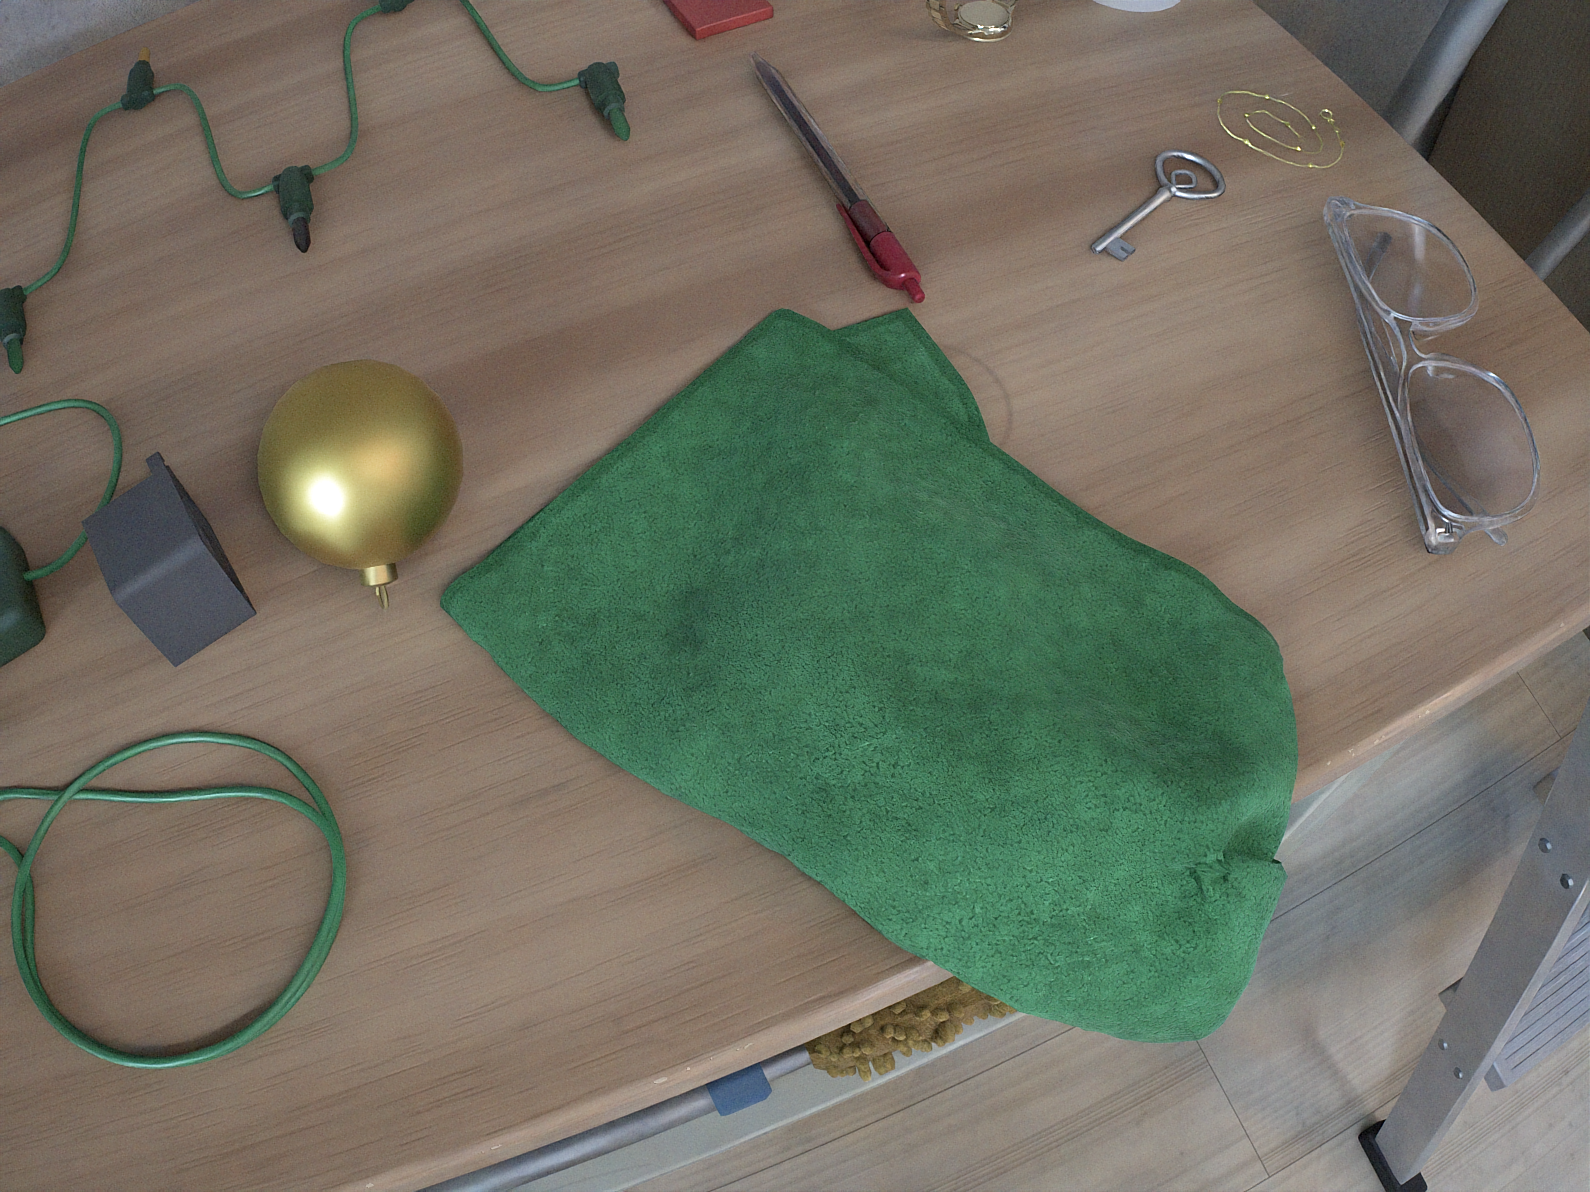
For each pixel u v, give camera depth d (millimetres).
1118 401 365
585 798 305
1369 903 983
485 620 325
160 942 286
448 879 295
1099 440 358
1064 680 299
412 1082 268
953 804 271
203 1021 275
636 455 354
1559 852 563
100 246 425
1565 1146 849
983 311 386
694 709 298
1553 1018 712
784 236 406
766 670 296
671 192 420
